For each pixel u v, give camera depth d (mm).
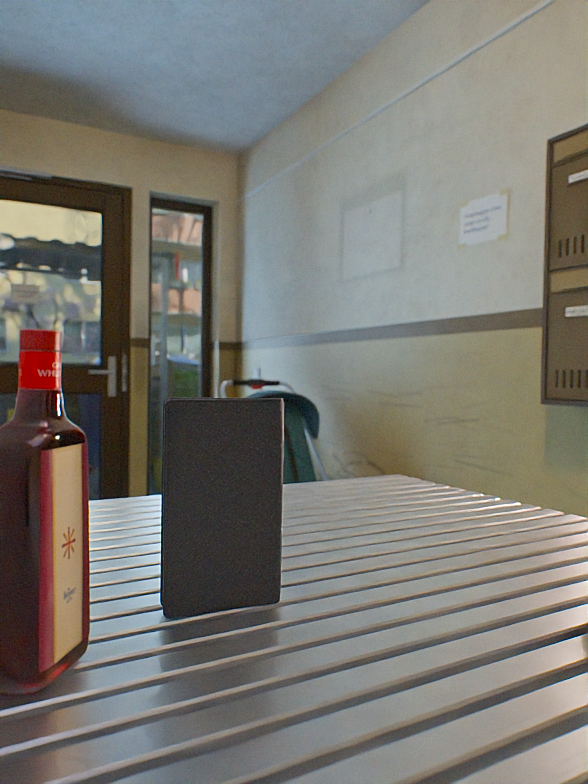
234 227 3894
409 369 2353
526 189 1857
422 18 2291
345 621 384
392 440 2448
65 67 2781
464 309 2091
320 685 304
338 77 2819
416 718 277
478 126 2035
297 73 2803
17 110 3245
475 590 444
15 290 3337
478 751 253
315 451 2806
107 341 3552
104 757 244
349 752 258
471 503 765
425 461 2269
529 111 1848
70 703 290
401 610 404
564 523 663
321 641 361
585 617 397
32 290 3377
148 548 539
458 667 331
